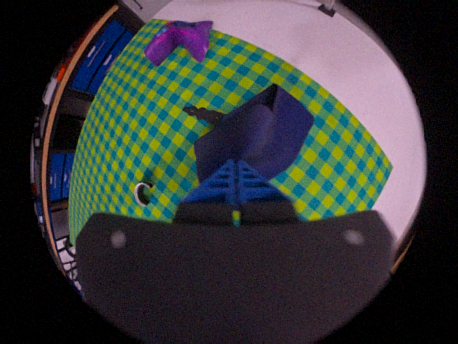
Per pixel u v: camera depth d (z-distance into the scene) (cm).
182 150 35.3
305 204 31.0
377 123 25.8
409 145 22.8
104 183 41.8
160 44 28.8
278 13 28.0
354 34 23.4
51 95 37.9
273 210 6.3
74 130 91.3
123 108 38.4
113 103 39.3
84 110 111.4
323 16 25.0
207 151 19.5
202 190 8.1
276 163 28.8
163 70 35.2
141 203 35.6
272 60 30.1
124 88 38.1
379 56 22.2
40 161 43.4
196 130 34.4
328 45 26.6
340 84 27.4
